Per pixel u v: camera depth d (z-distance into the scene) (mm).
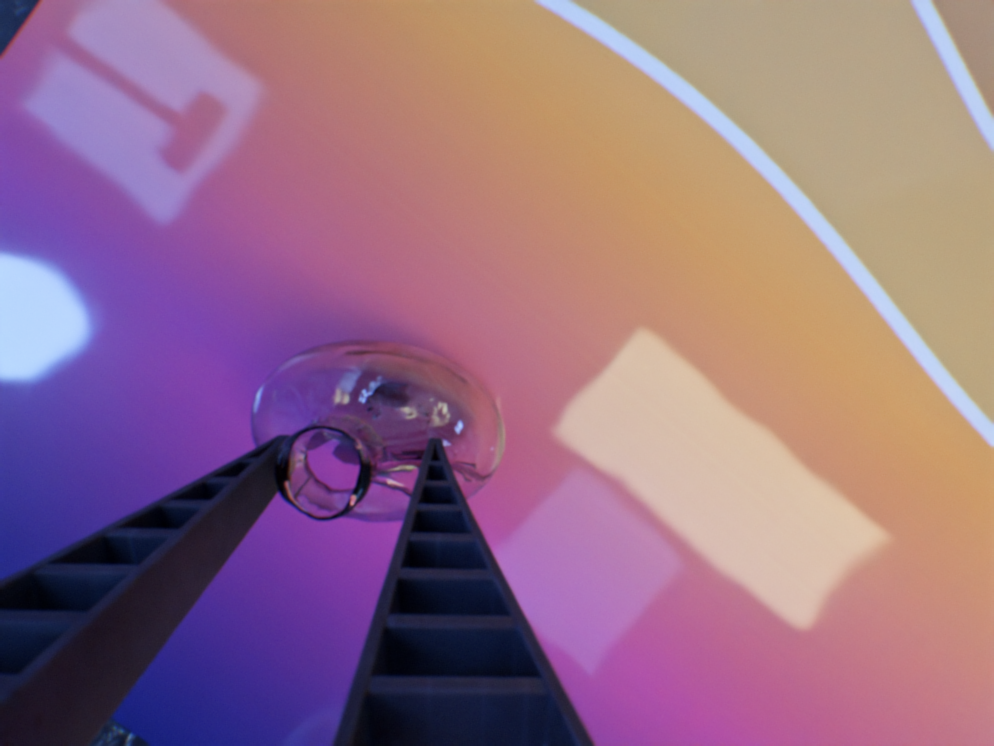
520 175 261
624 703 289
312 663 282
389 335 267
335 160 258
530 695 77
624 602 284
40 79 250
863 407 277
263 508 156
